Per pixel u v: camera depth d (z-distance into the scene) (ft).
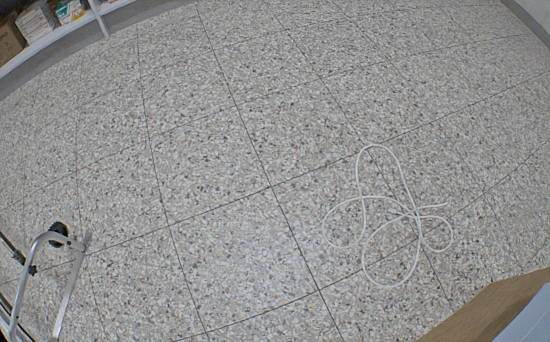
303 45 3.451
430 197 2.543
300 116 2.939
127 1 3.318
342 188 2.585
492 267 2.190
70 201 2.454
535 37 4.199
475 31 3.912
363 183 2.609
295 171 2.658
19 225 2.268
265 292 2.163
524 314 0.954
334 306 2.111
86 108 3.020
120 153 2.725
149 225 2.390
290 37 3.524
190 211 2.465
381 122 2.925
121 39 3.632
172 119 2.918
